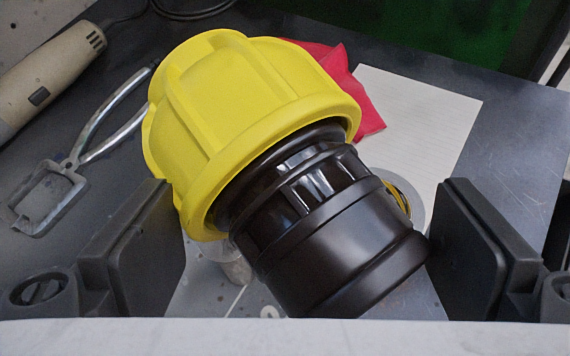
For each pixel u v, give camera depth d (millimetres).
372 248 93
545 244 498
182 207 103
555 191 408
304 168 98
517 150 439
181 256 116
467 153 443
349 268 91
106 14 655
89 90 558
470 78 503
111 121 522
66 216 448
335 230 94
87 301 74
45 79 514
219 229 117
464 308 89
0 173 491
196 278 393
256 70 100
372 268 91
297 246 95
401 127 470
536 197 406
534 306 71
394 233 96
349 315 90
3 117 486
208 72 100
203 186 95
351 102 108
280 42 122
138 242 86
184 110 98
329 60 516
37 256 424
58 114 538
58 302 66
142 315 88
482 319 80
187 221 104
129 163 481
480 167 431
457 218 93
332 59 517
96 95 552
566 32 472
